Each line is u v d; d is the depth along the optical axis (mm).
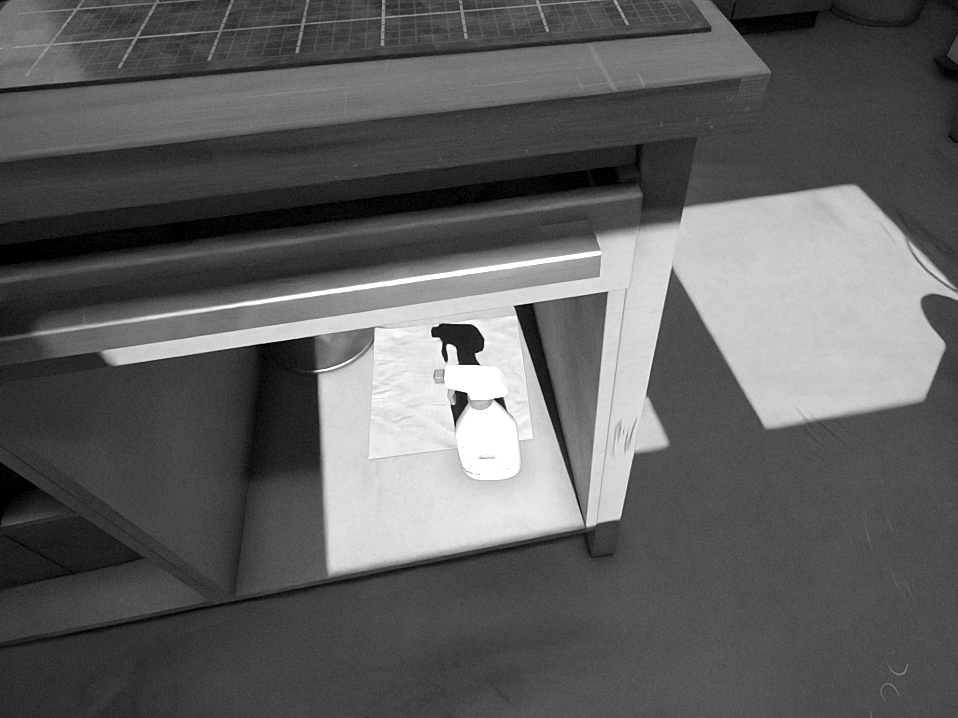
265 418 1048
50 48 370
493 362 1116
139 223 395
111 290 387
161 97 339
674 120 363
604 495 848
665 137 371
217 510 854
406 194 535
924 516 1084
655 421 1214
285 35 377
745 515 1089
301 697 919
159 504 713
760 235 1554
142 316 374
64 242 476
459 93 337
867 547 1051
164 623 987
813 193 1658
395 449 1005
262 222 514
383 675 936
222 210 399
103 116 327
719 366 1297
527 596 1007
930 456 1158
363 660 950
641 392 658
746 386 1264
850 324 1365
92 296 384
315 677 936
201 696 921
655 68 352
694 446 1177
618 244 449
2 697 924
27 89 344
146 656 957
